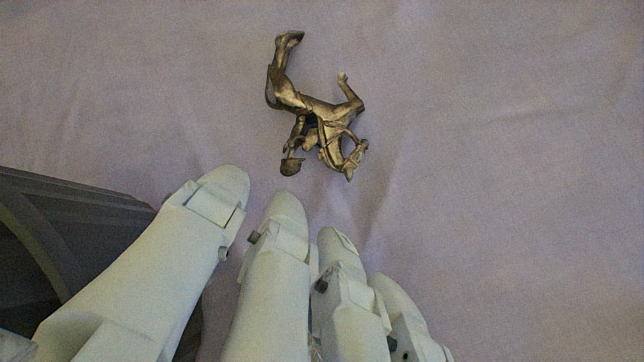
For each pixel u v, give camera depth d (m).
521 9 0.259
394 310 0.080
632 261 0.217
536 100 0.245
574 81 0.243
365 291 0.073
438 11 0.269
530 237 0.228
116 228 0.183
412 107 0.257
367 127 0.260
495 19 0.261
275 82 0.256
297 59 0.279
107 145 0.291
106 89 0.302
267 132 0.271
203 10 0.302
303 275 0.062
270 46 0.285
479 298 0.226
